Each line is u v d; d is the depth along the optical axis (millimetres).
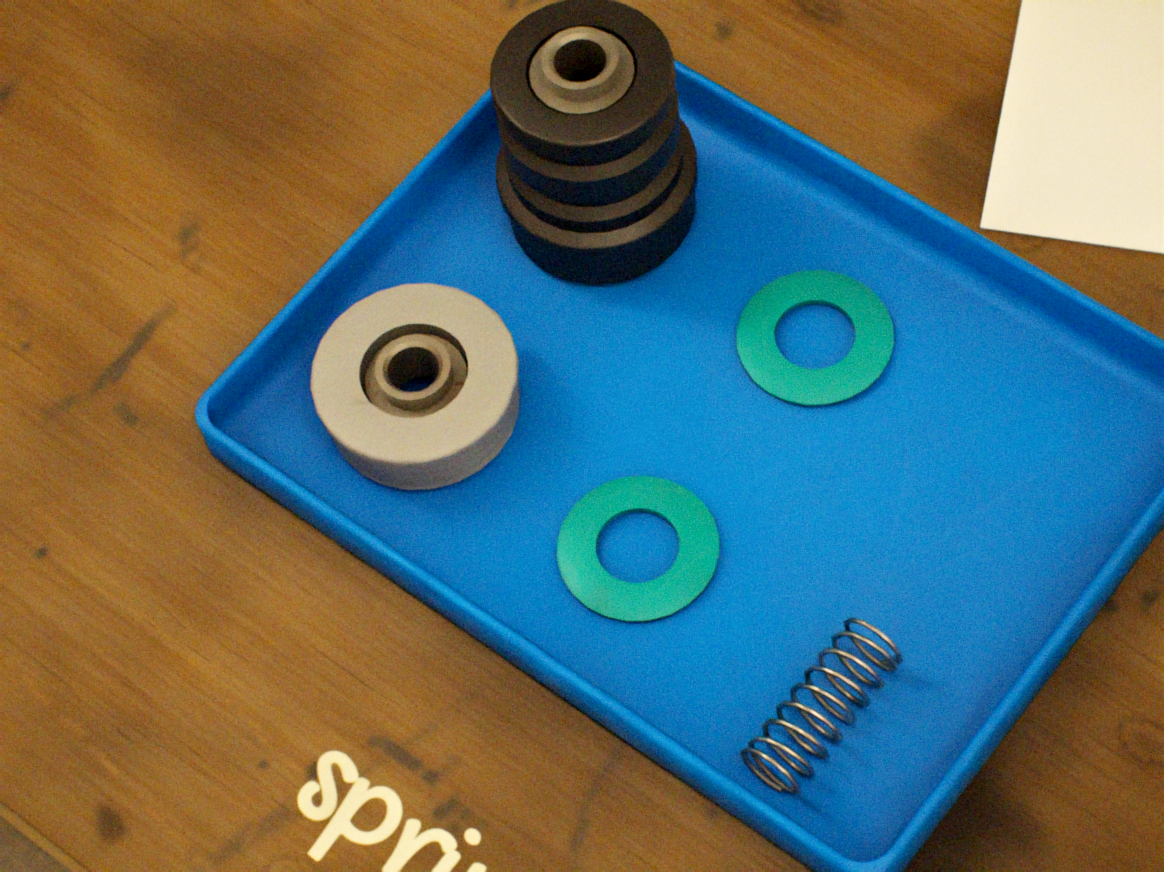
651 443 645
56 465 660
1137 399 640
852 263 665
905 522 630
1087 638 615
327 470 650
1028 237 667
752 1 709
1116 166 674
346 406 635
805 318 658
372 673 626
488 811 608
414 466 629
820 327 657
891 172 680
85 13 727
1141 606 617
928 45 698
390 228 673
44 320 681
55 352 676
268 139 702
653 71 624
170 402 666
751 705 611
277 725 622
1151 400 639
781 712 600
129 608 640
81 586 644
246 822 611
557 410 652
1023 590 619
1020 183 674
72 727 626
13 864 1538
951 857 593
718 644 619
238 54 716
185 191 696
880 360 648
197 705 626
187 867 607
